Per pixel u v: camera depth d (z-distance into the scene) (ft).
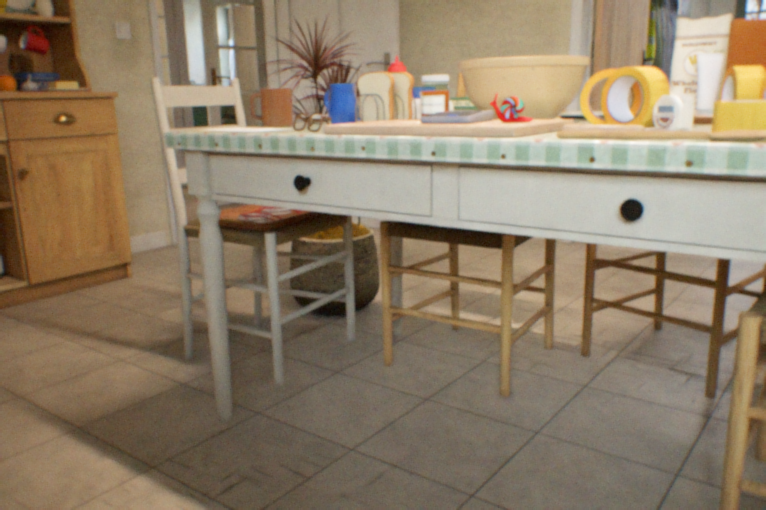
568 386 6.274
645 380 6.364
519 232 3.658
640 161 3.033
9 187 8.941
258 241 6.208
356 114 4.987
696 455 5.041
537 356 7.005
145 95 12.063
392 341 7.533
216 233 5.332
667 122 3.603
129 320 8.477
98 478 4.925
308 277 8.188
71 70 10.289
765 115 3.233
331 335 7.769
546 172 3.487
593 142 3.153
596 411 5.771
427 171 3.938
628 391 6.140
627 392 6.120
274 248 6.128
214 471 4.981
